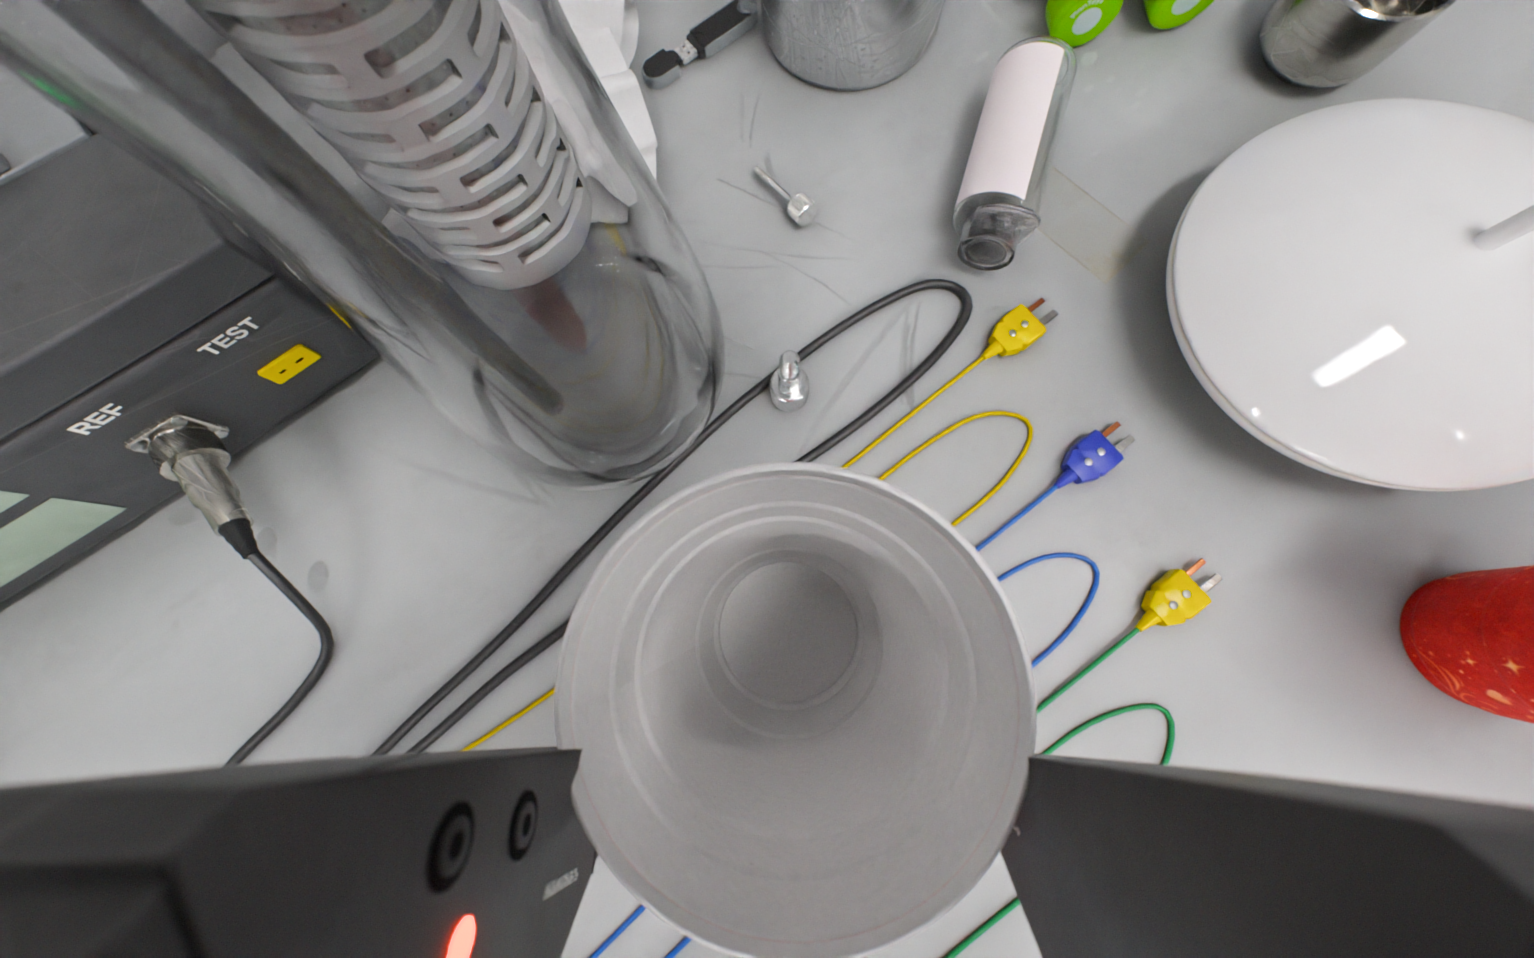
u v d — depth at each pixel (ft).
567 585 0.851
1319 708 0.766
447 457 0.899
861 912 0.326
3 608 0.891
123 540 0.902
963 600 0.360
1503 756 0.747
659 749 0.411
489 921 0.236
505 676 0.818
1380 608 0.785
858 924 0.319
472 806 0.224
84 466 0.763
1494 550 0.793
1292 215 0.732
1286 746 0.759
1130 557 0.814
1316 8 0.847
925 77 0.984
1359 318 0.692
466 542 0.872
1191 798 0.185
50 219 0.662
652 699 0.435
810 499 0.378
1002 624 0.331
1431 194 0.703
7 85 0.698
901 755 0.429
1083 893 0.256
